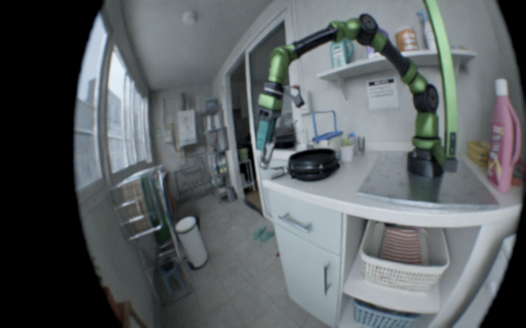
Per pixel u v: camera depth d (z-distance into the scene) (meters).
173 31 0.902
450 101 0.162
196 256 0.983
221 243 1.405
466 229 0.167
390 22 0.576
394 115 0.687
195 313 0.523
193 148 2.673
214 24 1.201
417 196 0.258
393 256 0.439
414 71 0.309
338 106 0.931
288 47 0.345
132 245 0.380
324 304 0.516
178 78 1.940
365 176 0.482
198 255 1.006
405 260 0.390
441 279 0.231
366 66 0.637
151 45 0.798
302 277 0.590
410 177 0.354
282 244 0.650
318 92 1.020
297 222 0.536
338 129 0.959
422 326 0.194
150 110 1.715
